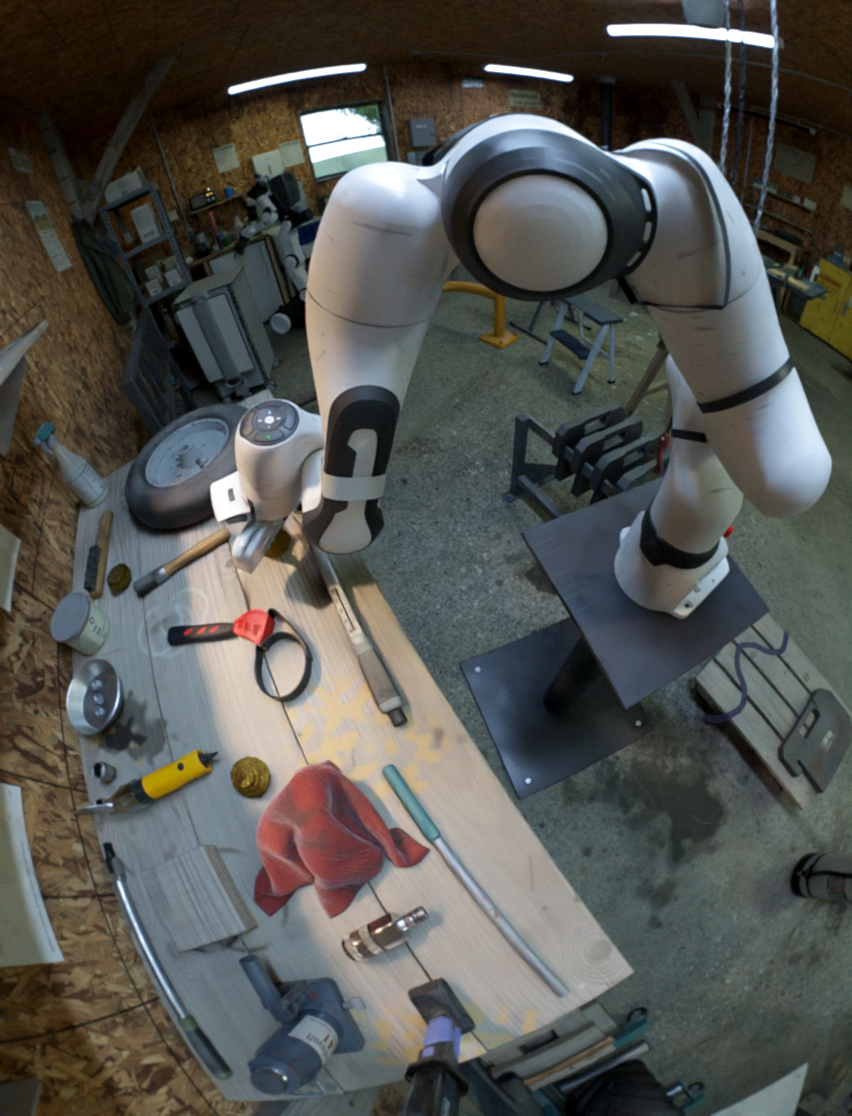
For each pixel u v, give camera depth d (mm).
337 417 328
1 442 618
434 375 2580
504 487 1936
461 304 3263
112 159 1274
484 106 3074
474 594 1625
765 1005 389
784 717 979
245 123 2379
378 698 548
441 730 532
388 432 351
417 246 228
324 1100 223
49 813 383
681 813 1006
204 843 445
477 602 1602
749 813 929
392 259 232
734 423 282
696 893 814
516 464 1723
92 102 1009
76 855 376
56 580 732
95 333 1503
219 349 2261
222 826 463
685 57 1219
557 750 1218
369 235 218
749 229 164
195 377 2917
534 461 2017
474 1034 257
